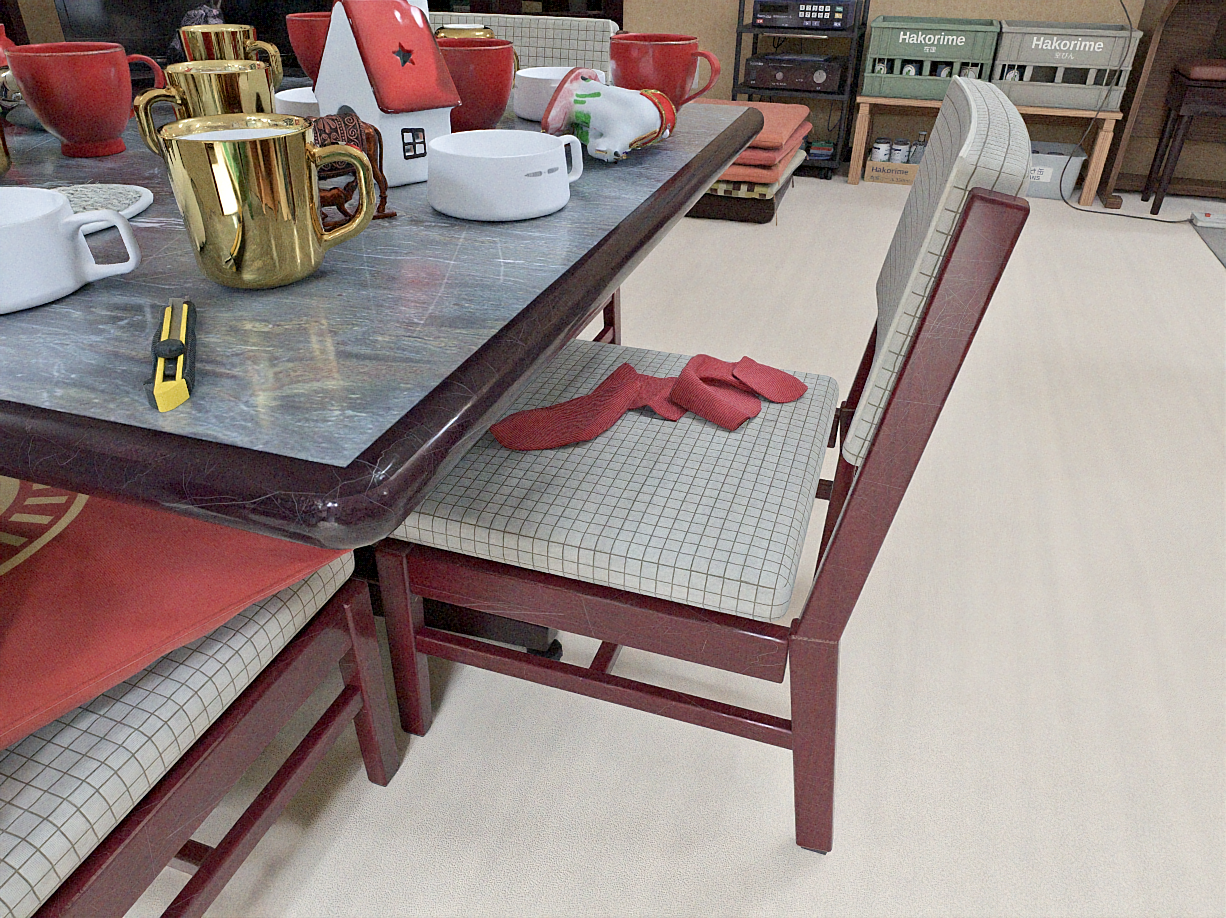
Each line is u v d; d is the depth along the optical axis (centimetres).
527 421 91.9
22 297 49.3
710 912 79.7
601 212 69.5
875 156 323.3
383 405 40.6
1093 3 298.0
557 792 90.7
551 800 89.8
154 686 61.1
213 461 36.6
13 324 48.5
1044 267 238.9
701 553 75.0
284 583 62.8
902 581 121.2
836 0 298.7
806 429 94.2
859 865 83.9
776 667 74.7
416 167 76.0
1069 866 84.1
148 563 59.1
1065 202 292.1
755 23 304.5
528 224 66.4
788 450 90.1
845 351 188.6
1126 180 306.4
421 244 61.8
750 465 87.0
